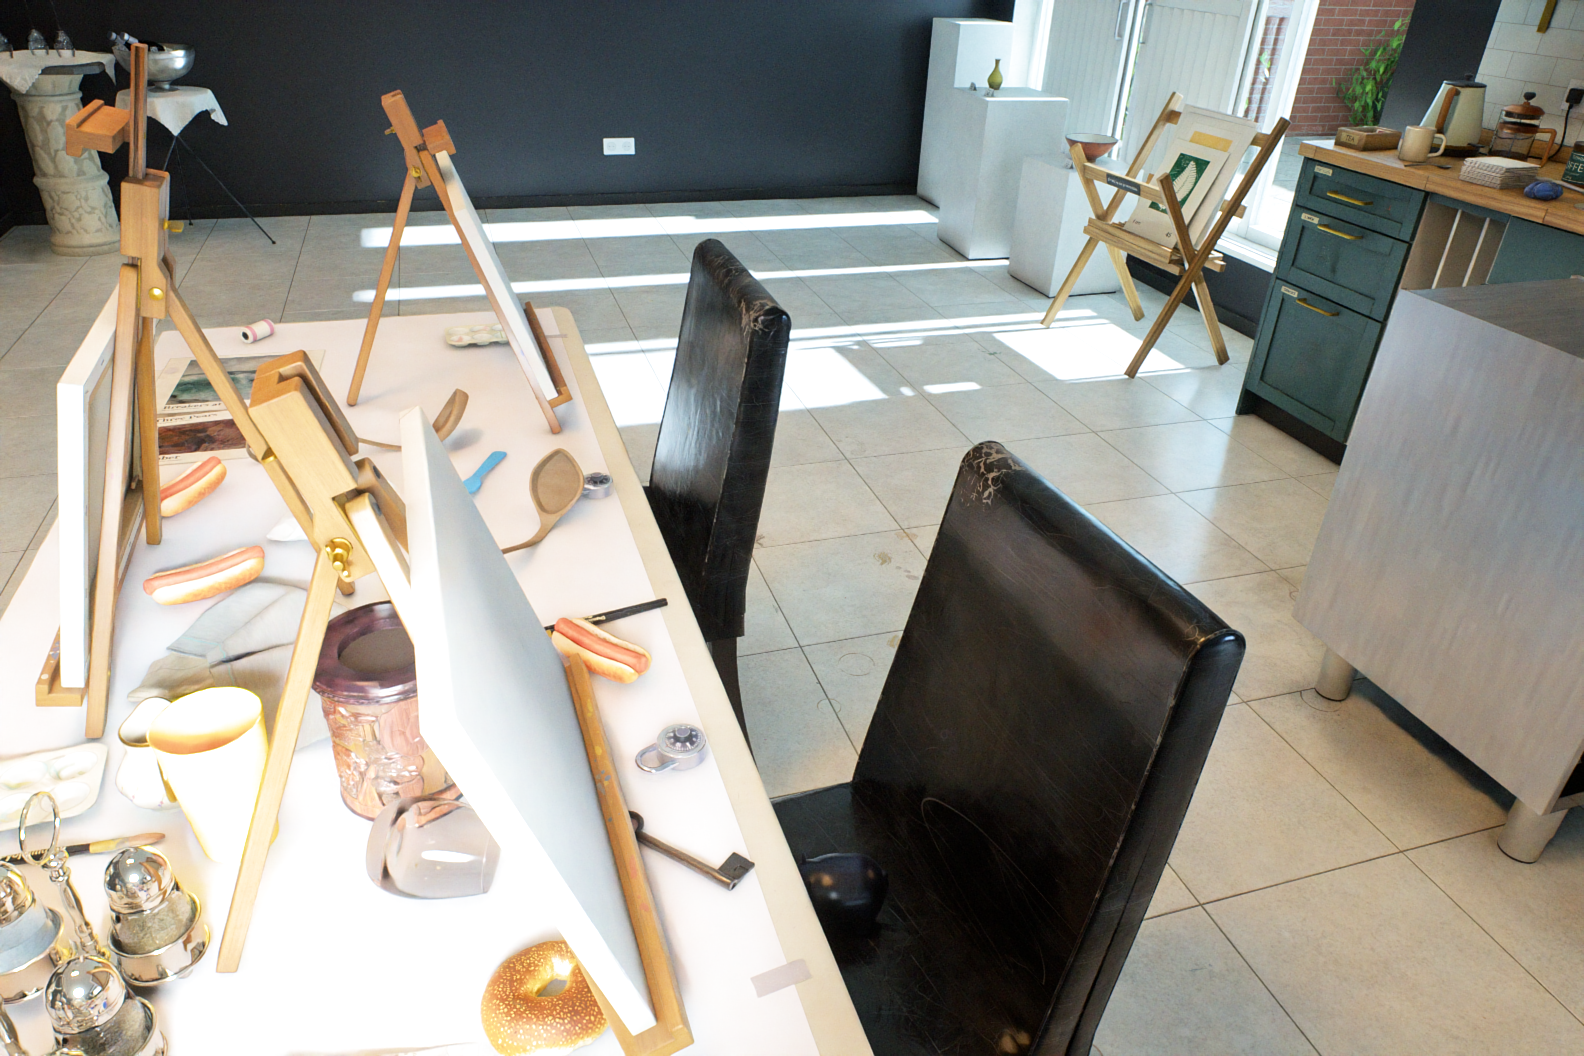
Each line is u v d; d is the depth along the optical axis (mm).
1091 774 973
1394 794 2080
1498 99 3274
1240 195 3726
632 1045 721
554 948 805
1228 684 894
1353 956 1744
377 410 1697
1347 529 2158
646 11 5567
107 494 992
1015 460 1126
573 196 5900
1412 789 2095
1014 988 1067
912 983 1116
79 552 924
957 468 3255
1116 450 3413
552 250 5152
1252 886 1864
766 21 5774
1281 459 3401
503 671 710
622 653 1105
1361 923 1803
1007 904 1078
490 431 1645
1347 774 2125
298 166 5422
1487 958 1751
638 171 5954
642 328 4239
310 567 1291
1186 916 1802
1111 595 951
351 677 874
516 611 880
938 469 3244
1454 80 3099
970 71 5838
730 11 5694
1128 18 4975
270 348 1912
